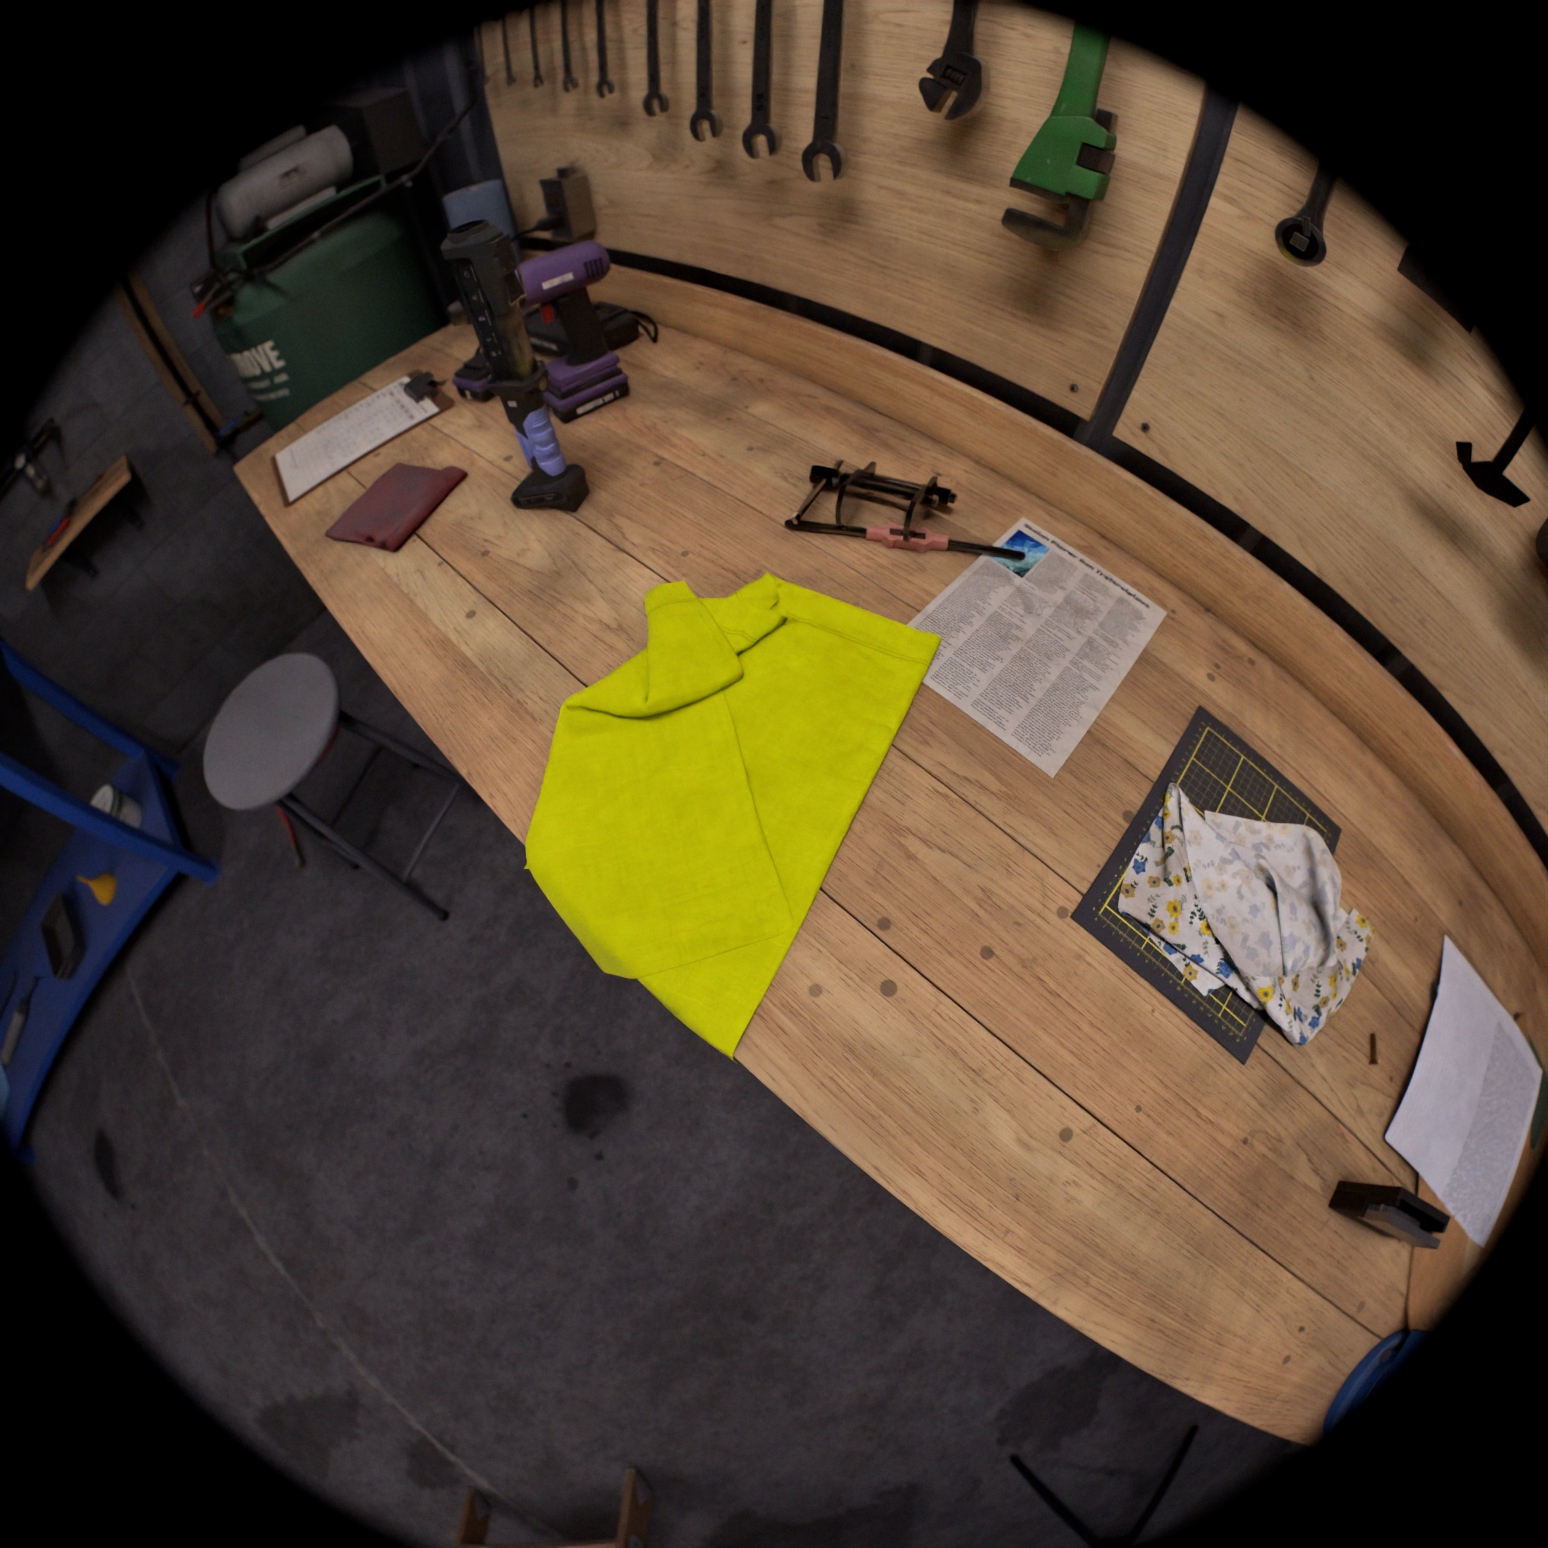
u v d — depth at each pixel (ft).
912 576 2.028
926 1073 1.410
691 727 1.772
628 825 1.651
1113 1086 1.380
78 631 3.357
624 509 2.172
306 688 2.962
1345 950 1.467
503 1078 4.020
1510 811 1.391
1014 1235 1.241
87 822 3.075
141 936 4.288
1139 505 1.919
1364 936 1.470
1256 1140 1.290
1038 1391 3.045
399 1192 3.628
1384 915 1.528
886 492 2.082
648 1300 3.416
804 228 1.849
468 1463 2.676
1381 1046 1.357
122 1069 3.730
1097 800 1.698
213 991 4.142
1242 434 1.428
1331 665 1.724
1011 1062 1.415
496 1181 3.717
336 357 2.915
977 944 1.537
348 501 2.285
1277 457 1.391
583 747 1.718
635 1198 3.714
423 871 4.635
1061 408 1.946
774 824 1.661
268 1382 2.678
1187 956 1.478
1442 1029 1.308
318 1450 2.421
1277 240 0.789
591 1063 4.084
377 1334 3.113
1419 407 0.895
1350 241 0.688
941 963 1.518
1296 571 1.700
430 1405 2.891
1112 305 1.407
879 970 1.512
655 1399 3.090
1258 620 1.863
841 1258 3.556
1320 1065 1.357
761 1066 1.420
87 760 4.050
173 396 2.883
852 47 1.026
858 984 1.499
